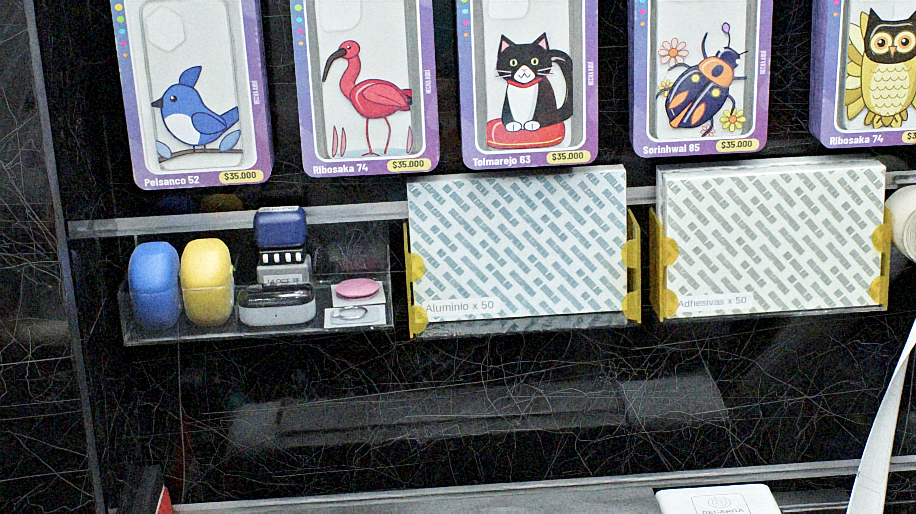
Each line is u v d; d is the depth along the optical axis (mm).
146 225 1353
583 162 1285
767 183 1302
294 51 1240
